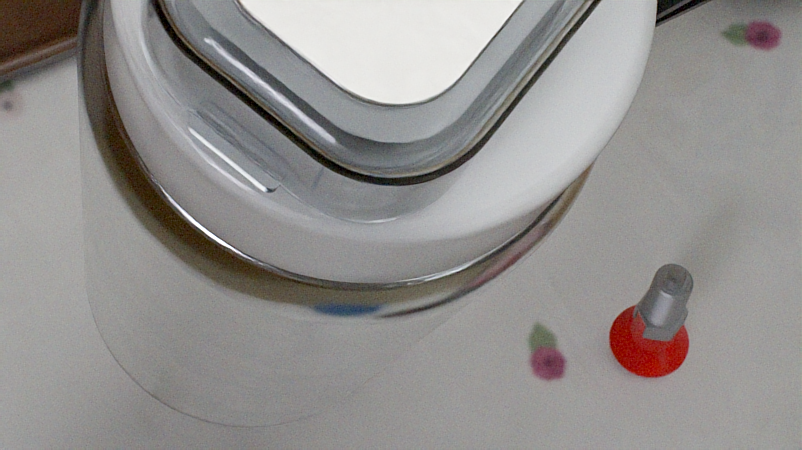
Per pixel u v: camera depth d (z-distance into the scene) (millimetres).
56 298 690
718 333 701
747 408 690
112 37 329
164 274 382
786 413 690
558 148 326
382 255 328
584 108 328
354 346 396
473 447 678
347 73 292
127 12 320
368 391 683
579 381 690
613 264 709
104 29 346
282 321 370
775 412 690
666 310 661
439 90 293
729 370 695
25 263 694
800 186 727
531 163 325
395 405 682
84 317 688
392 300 356
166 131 319
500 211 323
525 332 696
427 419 681
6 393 675
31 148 712
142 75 319
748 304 706
